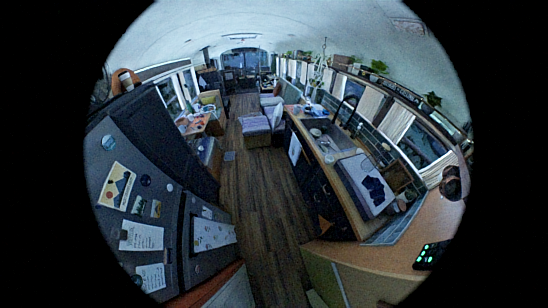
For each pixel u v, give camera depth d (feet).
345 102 3.784
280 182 5.392
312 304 1.559
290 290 2.245
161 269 0.512
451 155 0.727
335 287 1.107
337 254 1.468
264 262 2.973
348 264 0.953
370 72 2.089
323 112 4.434
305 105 4.640
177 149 2.098
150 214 0.748
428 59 0.589
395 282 0.299
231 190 4.894
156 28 0.789
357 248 1.312
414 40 0.547
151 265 0.431
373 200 1.775
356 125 3.404
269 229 3.876
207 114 5.041
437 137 1.015
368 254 0.944
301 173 4.355
